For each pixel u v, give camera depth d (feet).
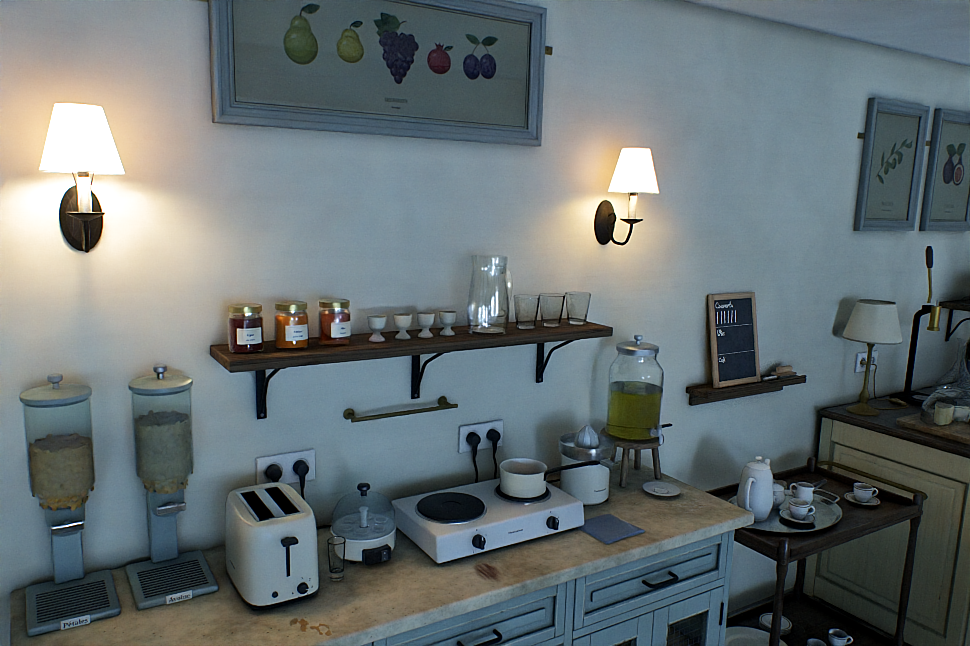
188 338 5.816
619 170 7.304
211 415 6.007
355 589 5.582
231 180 5.791
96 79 5.205
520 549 6.292
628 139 7.820
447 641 5.644
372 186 6.409
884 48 9.868
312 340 6.192
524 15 6.840
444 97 6.583
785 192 9.290
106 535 5.736
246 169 5.836
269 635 4.972
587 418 8.163
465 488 6.937
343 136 6.202
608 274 7.981
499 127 6.894
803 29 8.970
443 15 6.450
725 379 8.941
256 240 5.967
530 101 7.021
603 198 7.773
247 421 6.171
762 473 8.145
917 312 10.733
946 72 10.726
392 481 6.996
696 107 8.256
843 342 10.481
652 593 6.771
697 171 8.427
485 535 6.166
